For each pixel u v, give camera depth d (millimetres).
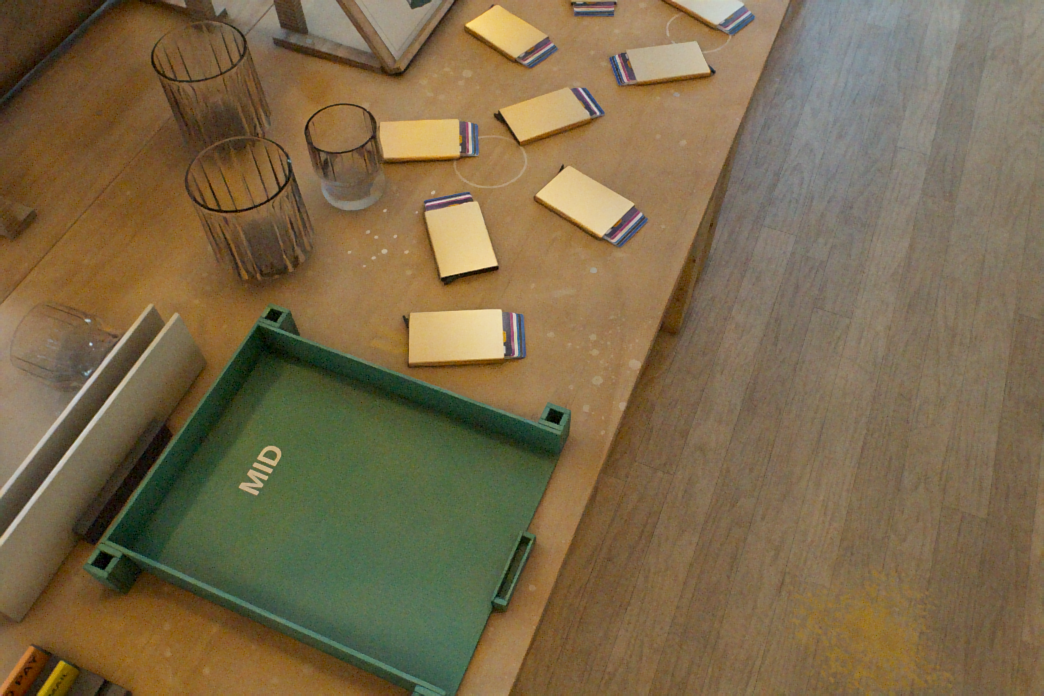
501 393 871
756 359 1906
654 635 1587
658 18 1188
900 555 1664
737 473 1760
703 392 1863
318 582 764
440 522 793
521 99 1103
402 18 1131
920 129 2287
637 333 908
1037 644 1573
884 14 2546
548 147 1056
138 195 1020
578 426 850
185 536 788
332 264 961
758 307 1982
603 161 1043
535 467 822
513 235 982
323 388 871
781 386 1869
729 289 2010
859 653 1567
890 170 2209
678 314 1881
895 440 1797
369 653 731
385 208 1005
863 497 1729
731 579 1642
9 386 880
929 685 1536
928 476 1752
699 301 1992
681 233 981
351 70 1136
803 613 1606
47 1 1048
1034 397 1849
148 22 1193
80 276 956
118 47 1165
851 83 2386
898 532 1689
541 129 1063
